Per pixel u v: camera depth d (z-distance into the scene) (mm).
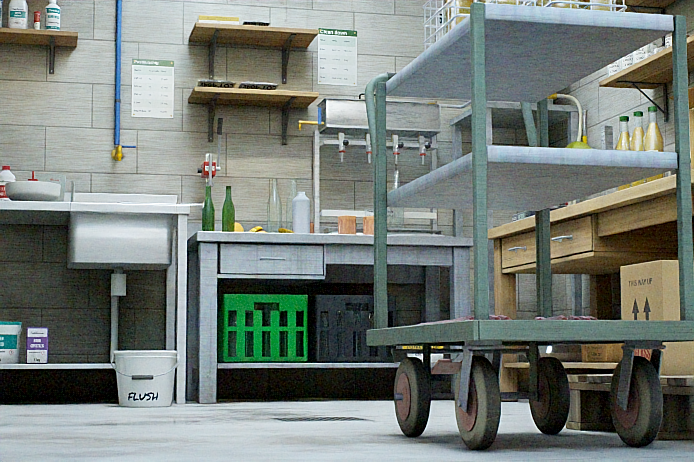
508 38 2795
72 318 6220
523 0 2878
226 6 6557
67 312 6217
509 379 5820
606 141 5849
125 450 2739
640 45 2861
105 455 2595
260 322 5905
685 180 2701
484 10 2640
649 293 3373
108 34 6400
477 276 2572
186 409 5051
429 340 2817
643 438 2743
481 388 2643
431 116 6420
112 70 6386
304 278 5913
